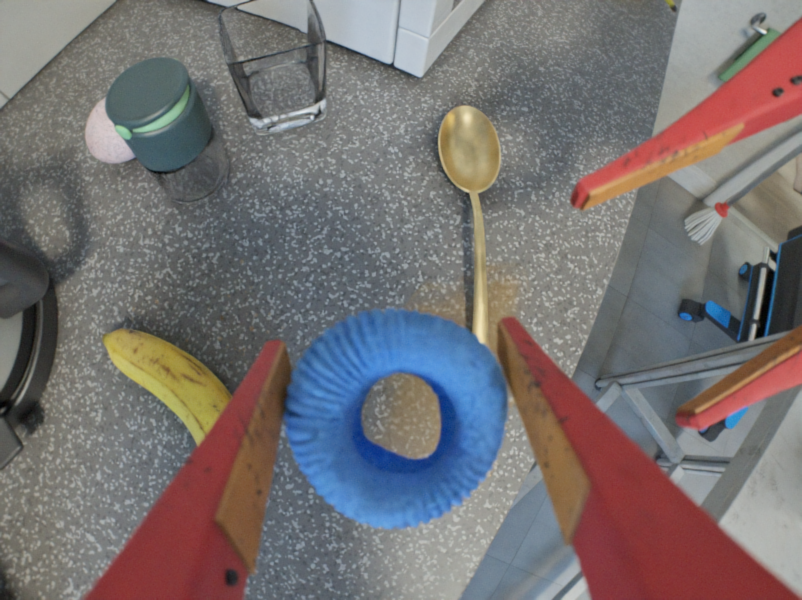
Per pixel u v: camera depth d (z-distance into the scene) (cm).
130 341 26.2
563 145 36.9
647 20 44.5
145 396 28.4
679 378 86.5
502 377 9.2
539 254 33.8
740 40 90.1
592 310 32.9
